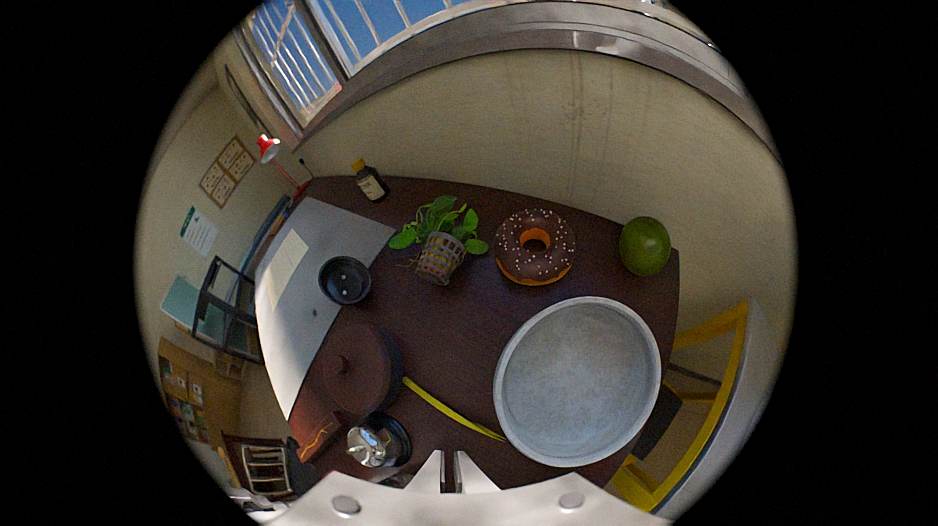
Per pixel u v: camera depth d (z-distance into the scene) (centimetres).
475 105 21.2
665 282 16.4
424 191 38.1
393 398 18.4
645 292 17.1
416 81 20.2
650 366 9.8
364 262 32.0
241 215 125.9
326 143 50.0
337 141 45.9
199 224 65.1
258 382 111.7
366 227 37.3
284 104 49.6
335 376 18.4
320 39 14.3
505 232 22.2
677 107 5.9
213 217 85.2
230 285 122.2
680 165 10.5
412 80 20.2
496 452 13.6
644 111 9.5
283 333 30.1
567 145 19.8
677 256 16.9
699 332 17.9
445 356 20.8
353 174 62.9
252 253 124.3
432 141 31.7
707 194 9.3
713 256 12.7
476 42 11.1
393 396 18.3
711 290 15.7
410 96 23.4
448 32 15.0
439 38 16.5
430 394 18.3
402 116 28.4
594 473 8.5
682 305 24.5
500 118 21.5
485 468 12.7
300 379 23.1
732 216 6.7
